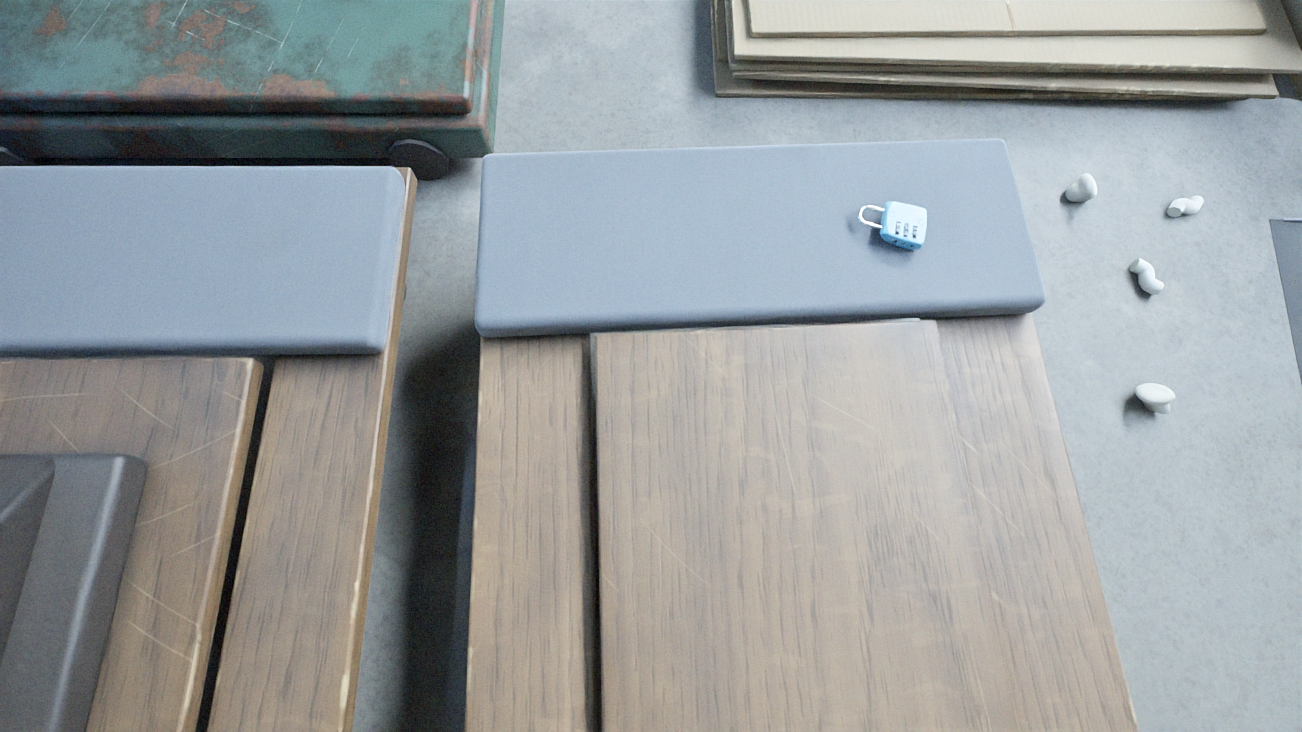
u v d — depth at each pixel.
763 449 0.442
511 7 0.733
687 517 0.426
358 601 0.421
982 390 0.479
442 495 0.555
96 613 0.379
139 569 0.405
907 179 0.508
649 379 0.456
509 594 0.423
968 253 0.488
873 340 0.471
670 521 0.425
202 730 0.492
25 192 0.479
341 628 0.413
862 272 0.480
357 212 0.483
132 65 0.568
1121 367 0.613
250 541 0.428
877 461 0.442
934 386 0.461
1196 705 0.520
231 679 0.402
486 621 0.417
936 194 0.504
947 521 0.430
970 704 0.395
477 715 0.400
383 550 0.538
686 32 0.729
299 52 0.579
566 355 0.478
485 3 0.637
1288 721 0.518
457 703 0.503
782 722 0.388
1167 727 0.514
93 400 0.439
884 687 0.396
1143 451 0.587
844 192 0.502
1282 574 0.556
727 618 0.406
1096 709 0.412
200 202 0.481
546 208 0.489
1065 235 0.659
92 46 0.574
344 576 0.423
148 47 0.575
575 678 0.408
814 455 0.442
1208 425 0.597
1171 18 0.672
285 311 0.455
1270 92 0.686
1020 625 0.427
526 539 0.434
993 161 0.516
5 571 0.362
